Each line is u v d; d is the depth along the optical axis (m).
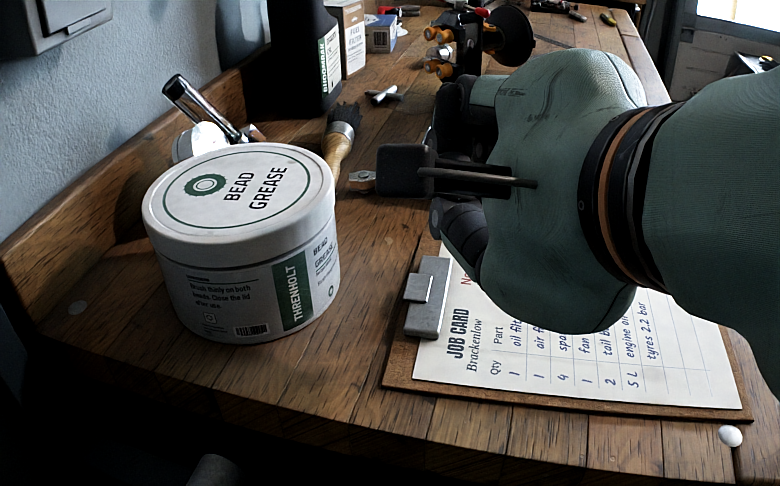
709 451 0.280
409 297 0.378
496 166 0.197
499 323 0.368
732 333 0.354
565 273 0.192
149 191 0.360
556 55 0.204
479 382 0.328
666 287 0.140
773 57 2.263
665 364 0.331
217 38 0.593
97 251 0.432
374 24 0.845
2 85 0.328
